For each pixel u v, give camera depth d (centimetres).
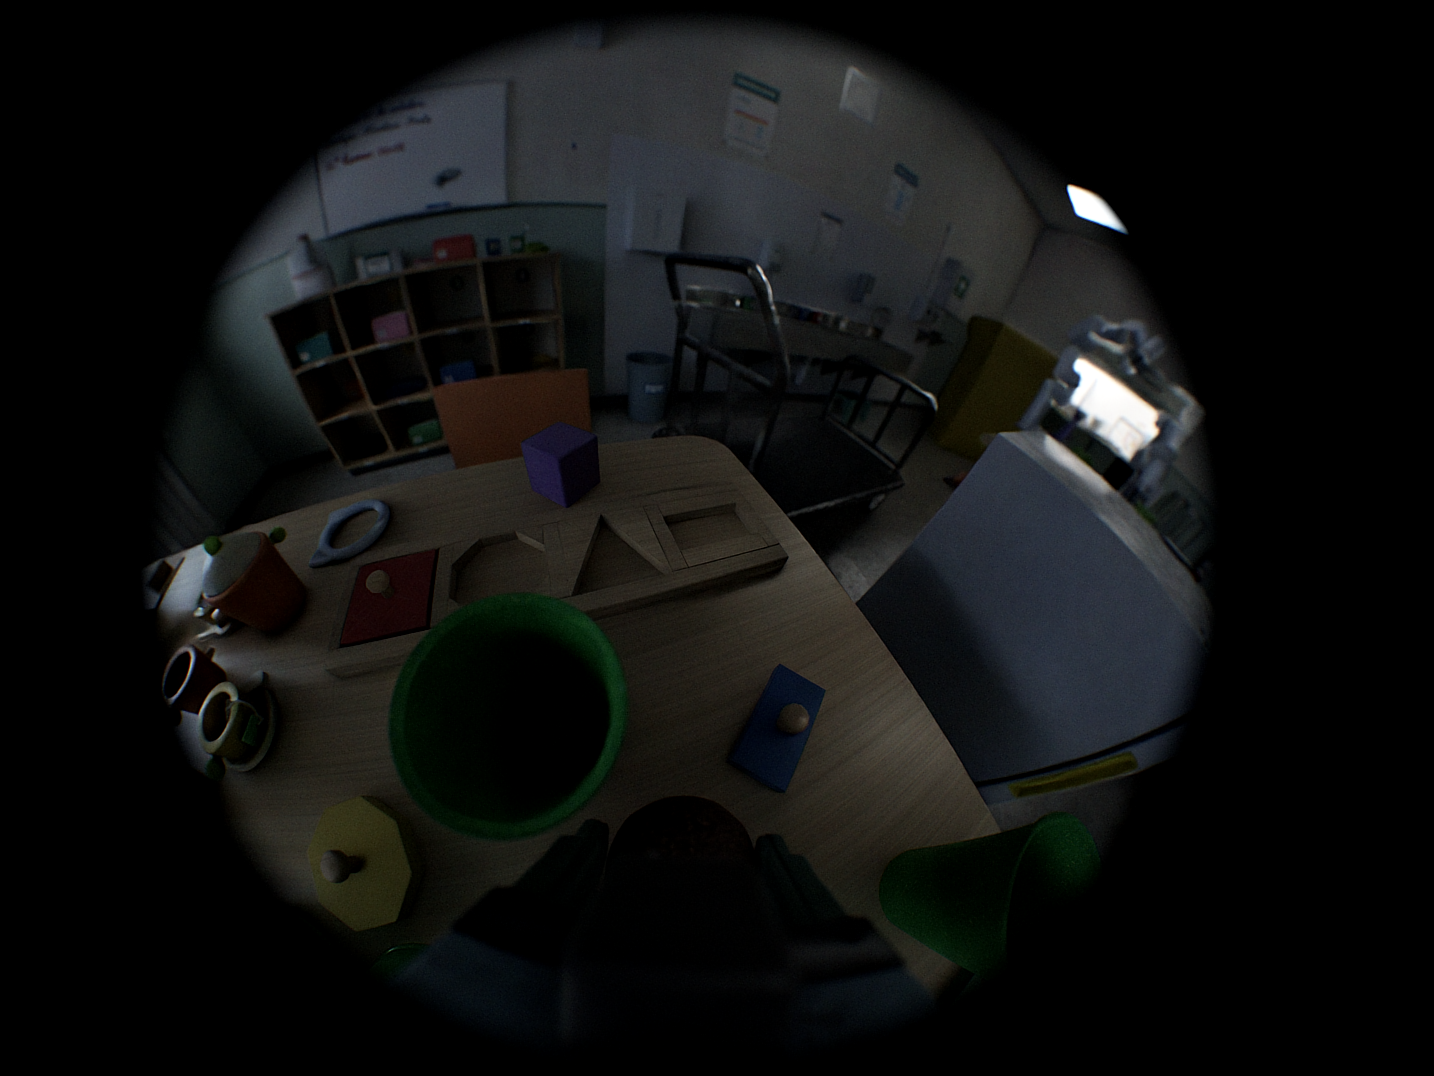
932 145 99.8
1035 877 6.3
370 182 57.4
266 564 13.7
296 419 109.6
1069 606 22.4
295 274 58.5
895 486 126.3
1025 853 7.3
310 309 79.0
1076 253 137.1
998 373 188.0
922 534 39.7
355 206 61.3
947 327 241.5
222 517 79.2
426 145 57.8
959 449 246.9
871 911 10.5
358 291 85.2
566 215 108.5
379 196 64.2
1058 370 88.9
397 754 6.8
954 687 37.9
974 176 116.4
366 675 16.0
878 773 16.4
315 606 18.0
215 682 9.9
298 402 104.9
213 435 70.5
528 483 31.5
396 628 17.1
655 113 80.0
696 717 18.4
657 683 19.7
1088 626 20.3
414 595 19.0
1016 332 160.4
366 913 6.4
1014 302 230.6
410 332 99.0
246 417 88.8
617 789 15.0
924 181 123.1
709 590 25.2
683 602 24.2
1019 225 152.5
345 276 81.1
